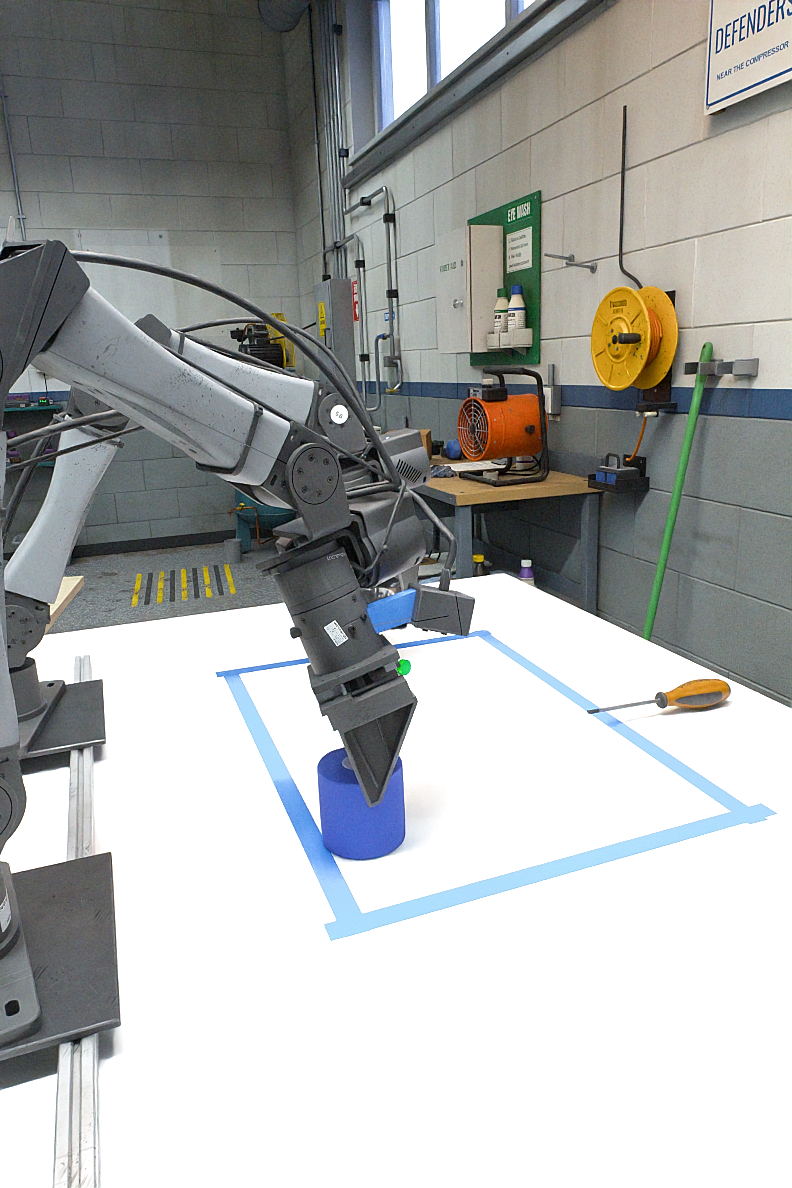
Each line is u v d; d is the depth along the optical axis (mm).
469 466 3041
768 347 1913
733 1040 485
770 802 738
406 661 1071
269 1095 461
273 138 5718
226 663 1144
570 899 617
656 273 2252
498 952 565
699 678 1025
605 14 2318
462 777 805
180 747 893
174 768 846
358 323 4795
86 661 1113
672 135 2125
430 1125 439
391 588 1288
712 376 2098
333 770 677
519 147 2847
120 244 5552
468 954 564
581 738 877
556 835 701
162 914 619
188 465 6047
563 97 2562
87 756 835
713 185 2012
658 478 2358
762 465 1977
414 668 1097
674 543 2326
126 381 514
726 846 675
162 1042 500
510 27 2755
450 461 3250
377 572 686
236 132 5633
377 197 4231
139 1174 418
